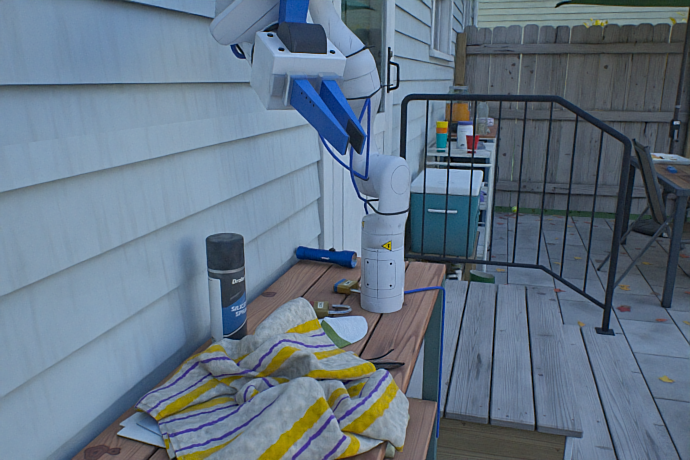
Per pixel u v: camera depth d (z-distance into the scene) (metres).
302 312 0.985
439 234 3.128
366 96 1.075
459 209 3.062
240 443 0.729
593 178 5.759
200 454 0.741
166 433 0.791
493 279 2.940
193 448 0.749
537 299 2.651
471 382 1.925
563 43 5.536
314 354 0.928
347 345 1.082
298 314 0.975
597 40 5.455
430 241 3.152
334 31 1.042
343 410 0.789
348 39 1.051
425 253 3.184
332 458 0.745
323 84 0.570
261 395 0.805
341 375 0.873
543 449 1.732
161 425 0.810
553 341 2.228
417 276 1.460
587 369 2.379
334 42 1.042
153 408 0.821
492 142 4.541
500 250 4.641
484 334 2.286
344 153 0.506
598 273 4.102
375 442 0.781
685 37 4.839
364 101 1.085
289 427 0.750
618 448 1.871
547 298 2.664
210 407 0.855
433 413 1.542
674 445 2.193
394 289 1.224
